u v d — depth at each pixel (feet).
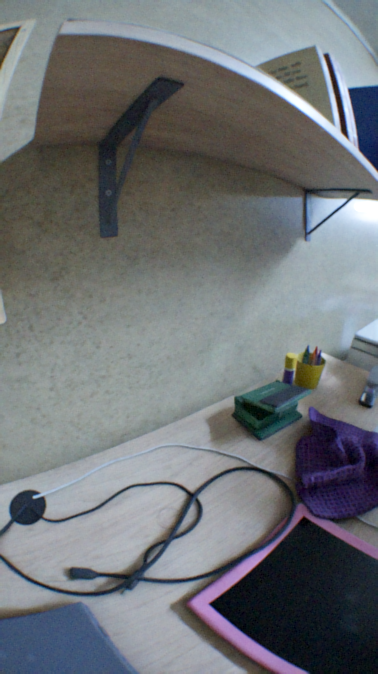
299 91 0.690
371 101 0.818
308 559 0.602
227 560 0.688
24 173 0.648
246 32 0.705
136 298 1.143
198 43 0.252
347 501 0.832
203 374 1.567
